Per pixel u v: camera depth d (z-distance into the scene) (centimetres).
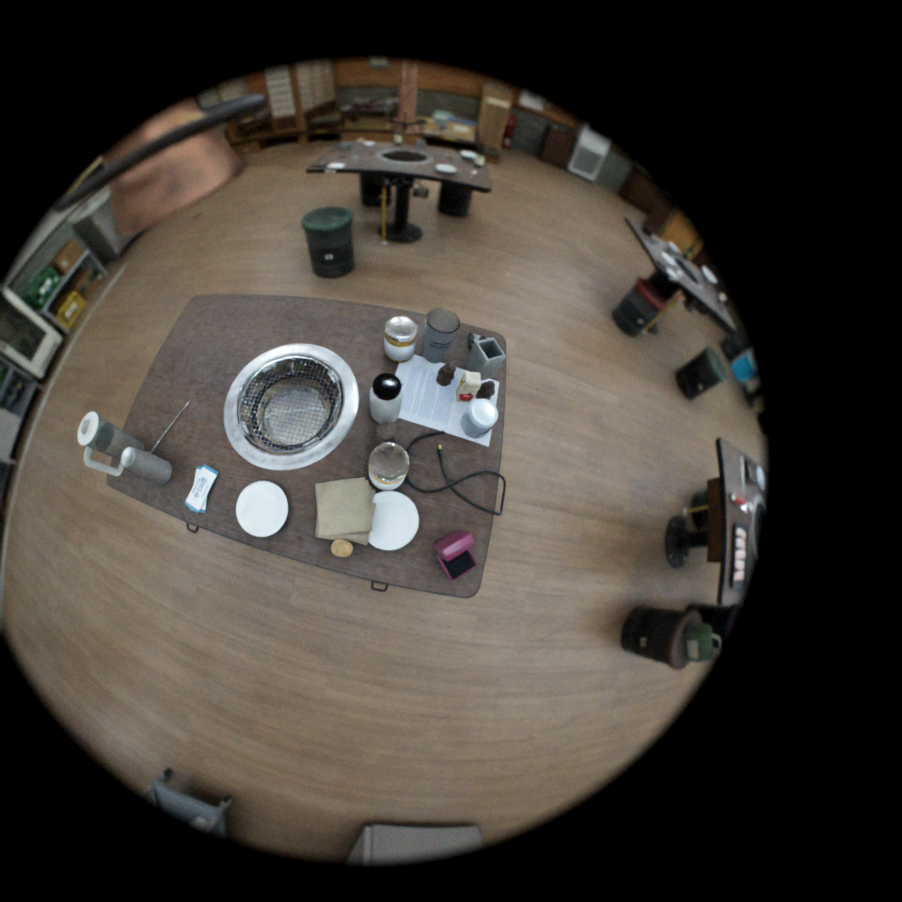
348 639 126.4
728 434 146.5
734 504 64.1
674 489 137.4
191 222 234.4
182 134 10.7
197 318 91.9
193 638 125.8
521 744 102.0
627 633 110.8
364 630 127.5
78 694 106.1
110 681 113.3
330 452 76.0
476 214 215.2
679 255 118.7
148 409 82.2
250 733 109.9
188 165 16.1
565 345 168.5
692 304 111.3
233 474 75.2
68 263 165.6
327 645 125.7
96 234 183.5
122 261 227.6
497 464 73.8
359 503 70.3
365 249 196.5
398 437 76.6
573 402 156.4
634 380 161.2
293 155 283.8
